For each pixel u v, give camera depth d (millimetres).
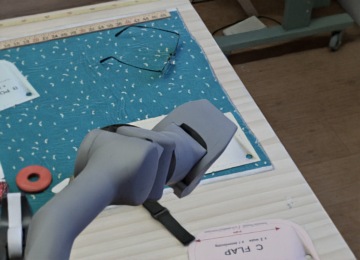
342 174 2761
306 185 1436
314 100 3046
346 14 3239
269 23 3410
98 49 1714
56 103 1582
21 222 1306
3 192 1378
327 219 1378
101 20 1793
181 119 1062
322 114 2988
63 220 703
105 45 1725
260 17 3441
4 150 1482
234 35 3115
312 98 3054
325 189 2707
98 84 1628
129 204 820
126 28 1732
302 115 2981
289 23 3124
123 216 1372
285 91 3081
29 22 1781
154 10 1828
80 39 1739
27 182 1409
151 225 1358
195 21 1800
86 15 1807
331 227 1365
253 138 1522
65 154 1478
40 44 1722
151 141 884
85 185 758
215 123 1080
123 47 1722
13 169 1447
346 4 3473
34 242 678
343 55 3257
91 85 1626
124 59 1691
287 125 2938
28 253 672
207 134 1061
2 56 1689
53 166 1455
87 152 823
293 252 1321
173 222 1359
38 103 1581
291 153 2831
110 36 1750
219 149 1053
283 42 3313
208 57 1704
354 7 3414
